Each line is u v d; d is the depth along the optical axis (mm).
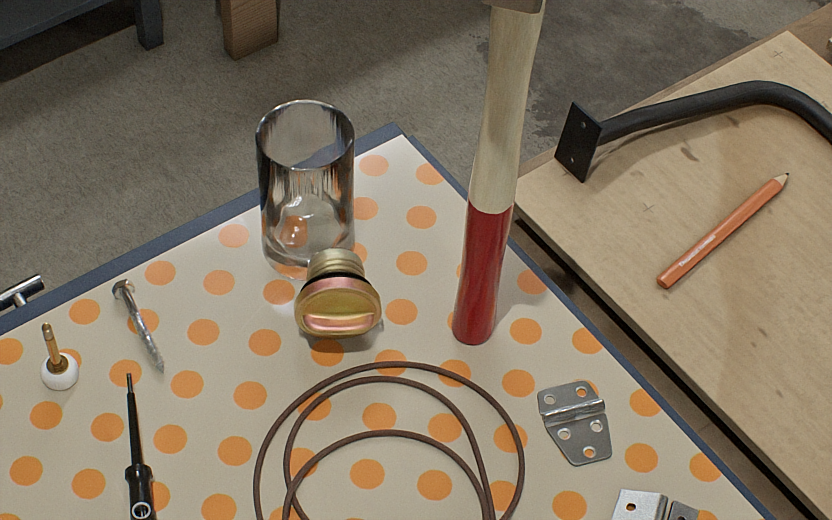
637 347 1035
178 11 2379
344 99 2250
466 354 817
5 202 2084
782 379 982
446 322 832
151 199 2098
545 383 806
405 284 849
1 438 766
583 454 773
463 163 2168
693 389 985
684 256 1045
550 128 2225
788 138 1141
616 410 795
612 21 2402
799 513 945
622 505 750
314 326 789
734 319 1016
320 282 784
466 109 2245
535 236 1101
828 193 1102
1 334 817
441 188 901
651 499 748
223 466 762
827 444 947
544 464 771
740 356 994
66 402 784
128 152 2159
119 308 829
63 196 2096
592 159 1115
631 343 1037
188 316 828
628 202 1087
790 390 976
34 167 2132
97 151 2158
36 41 2321
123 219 2070
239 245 864
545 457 774
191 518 740
